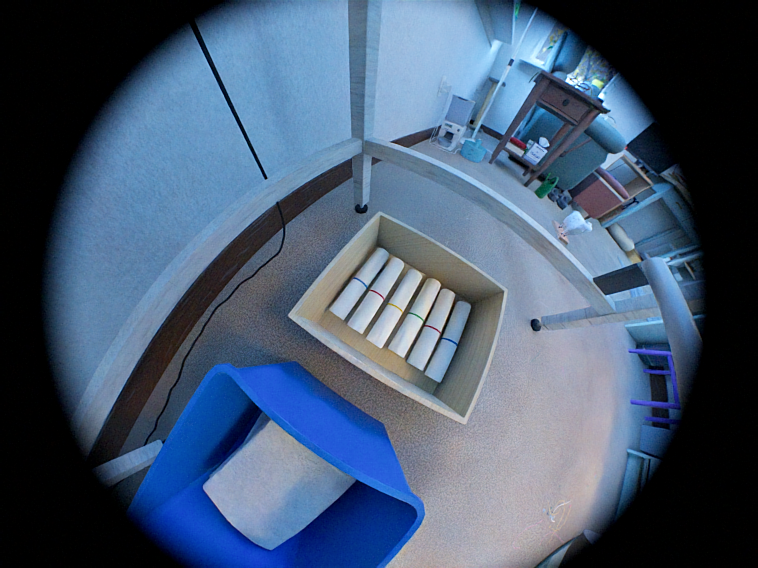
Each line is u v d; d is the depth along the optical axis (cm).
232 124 15.5
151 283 17.3
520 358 33.9
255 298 34.6
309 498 12.7
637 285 10.9
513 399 29.8
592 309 20.8
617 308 15.5
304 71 16.3
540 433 26.0
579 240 64.3
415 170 25.5
